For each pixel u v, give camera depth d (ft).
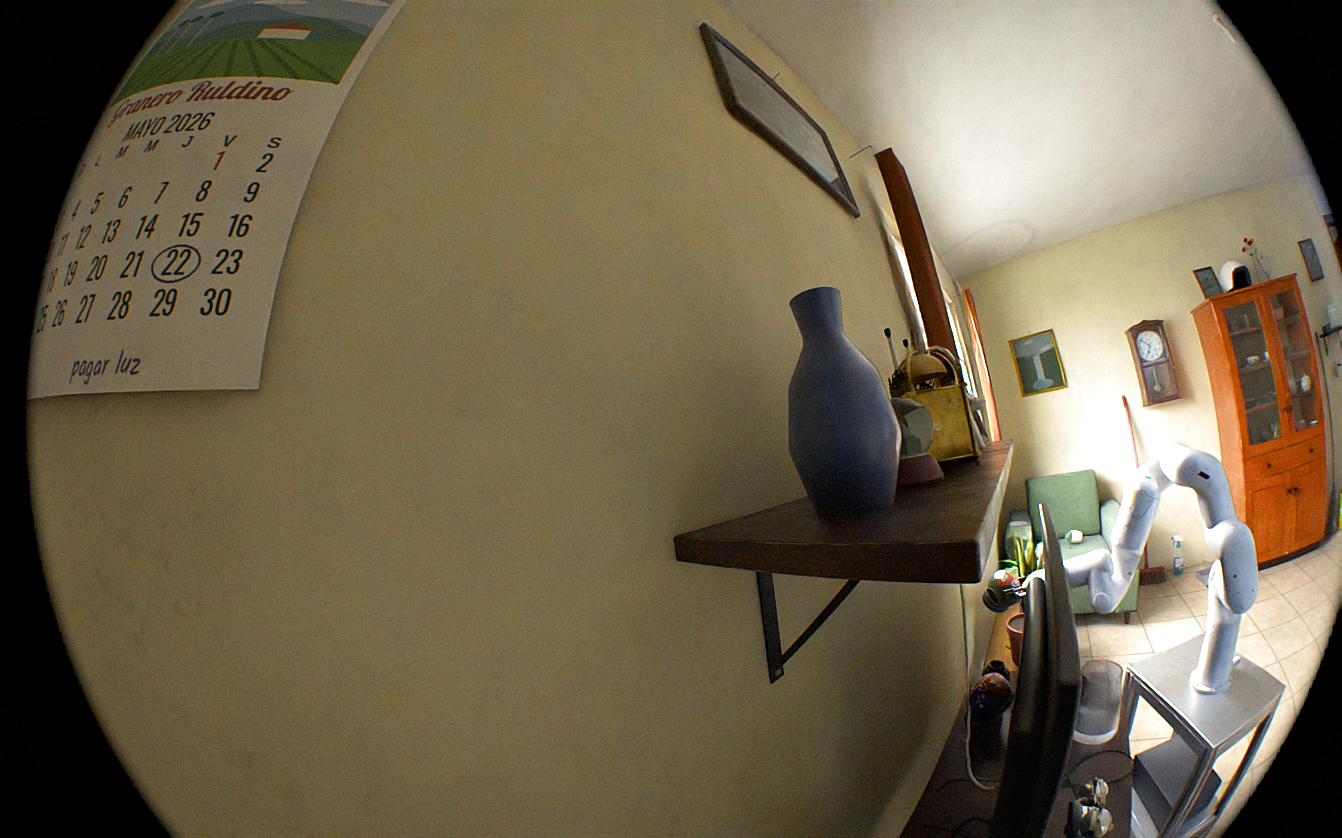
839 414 0.774
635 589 0.785
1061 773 0.502
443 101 0.639
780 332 1.416
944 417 1.221
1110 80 2.026
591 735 0.630
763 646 1.023
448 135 0.647
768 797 0.906
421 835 0.352
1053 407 6.673
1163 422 4.732
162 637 0.177
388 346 0.540
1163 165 2.972
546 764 0.553
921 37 2.373
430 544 0.535
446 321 0.618
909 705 1.783
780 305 1.463
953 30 2.203
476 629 0.551
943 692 2.337
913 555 0.473
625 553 0.789
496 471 0.640
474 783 0.456
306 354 0.440
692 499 0.950
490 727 0.513
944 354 2.781
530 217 0.774
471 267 0.665
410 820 0.354
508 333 0.702
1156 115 2.118
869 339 2.157
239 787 0.170
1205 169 2.458
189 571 0.249
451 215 0.644
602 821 0.577
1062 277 6.288
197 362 0.282
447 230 0.636
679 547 0.857
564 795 0.551
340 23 0.397
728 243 1.303
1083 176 3.962
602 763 0.625
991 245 6.563
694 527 0.936
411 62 0.576
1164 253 4.328
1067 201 4.721
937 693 2.214
